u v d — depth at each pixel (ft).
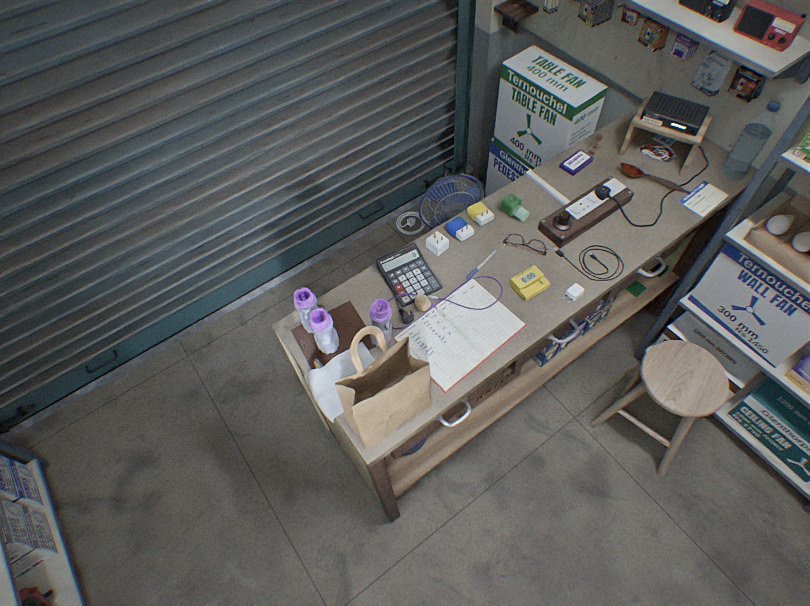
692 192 5.644
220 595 6.323
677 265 7.261
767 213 5.528
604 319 7.008
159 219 6.786
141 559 6.580
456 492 6.868
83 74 5.182
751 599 6.074
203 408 7.667
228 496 6.961
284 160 7.411
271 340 8.253
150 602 6.313
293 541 6.622
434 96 8.331
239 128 6.601
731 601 6.071
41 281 6.407
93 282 6.851
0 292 6.184
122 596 6.361
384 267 5.160
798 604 6.028
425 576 6.344
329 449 7.253
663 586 6.182
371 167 8.555
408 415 4.167
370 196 9.064
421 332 4.794
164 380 7.944
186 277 7.760
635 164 5.919
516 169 8.242
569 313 4.878
